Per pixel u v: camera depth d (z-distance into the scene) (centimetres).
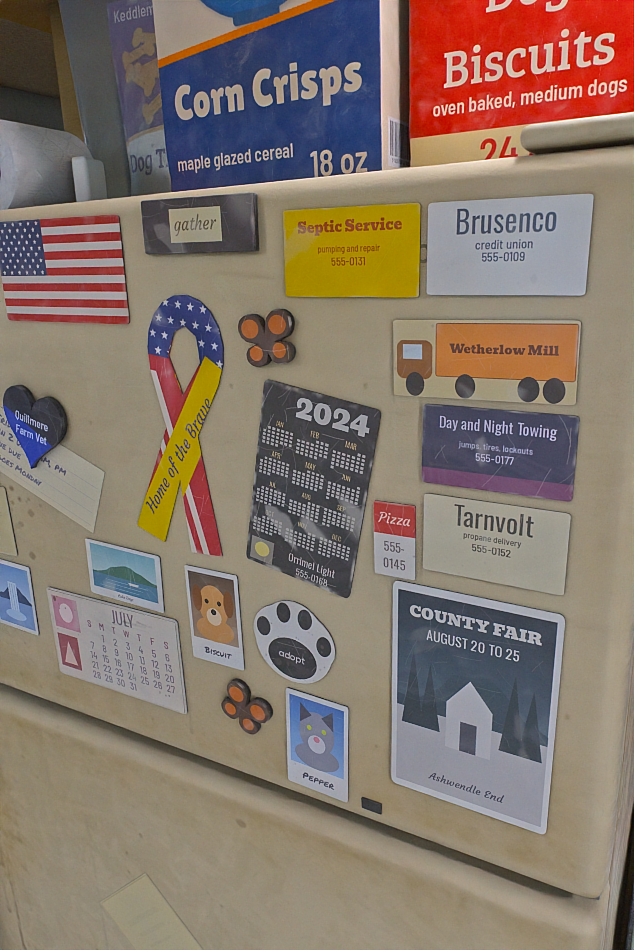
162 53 55.6
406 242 38.6
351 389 42.8
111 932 73.6
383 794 50.4
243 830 58.9
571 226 34.4
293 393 44.7
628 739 51.9
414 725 47.2
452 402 40.0
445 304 38.6
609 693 40.3
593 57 44.0
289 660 51.0
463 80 47.9
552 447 37.8
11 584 65.0
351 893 54.8
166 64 55.7
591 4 43.3
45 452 57.2
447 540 42.3
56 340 53.8
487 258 36.7
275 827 56.9
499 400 38.5
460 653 44.0
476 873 49.5
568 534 38.7
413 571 44.0
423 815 49.2
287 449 46.1
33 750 71.3
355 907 55.0
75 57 106.1
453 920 50.5
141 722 61.6
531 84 46.0
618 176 33.0
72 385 54.3
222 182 56.1
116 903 71.5
